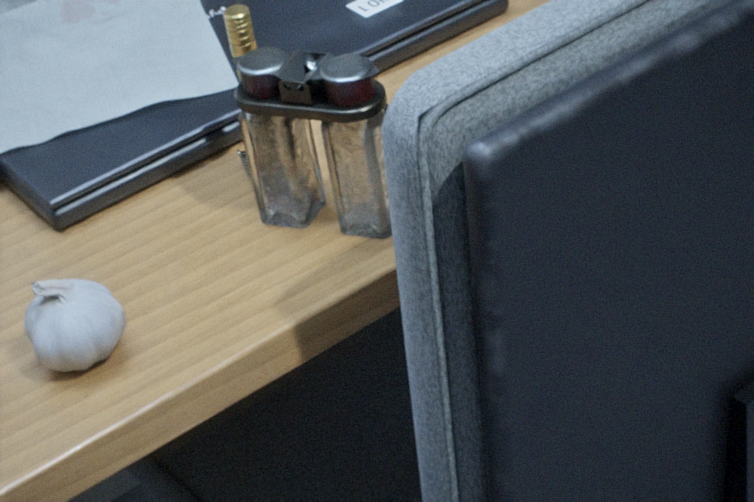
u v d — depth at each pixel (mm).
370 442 1269
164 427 922
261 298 968
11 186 1074
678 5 875
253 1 1180
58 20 1192
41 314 922
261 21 1157
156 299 980
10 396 932
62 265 1017
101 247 1026
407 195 836
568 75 846
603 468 985
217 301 971
